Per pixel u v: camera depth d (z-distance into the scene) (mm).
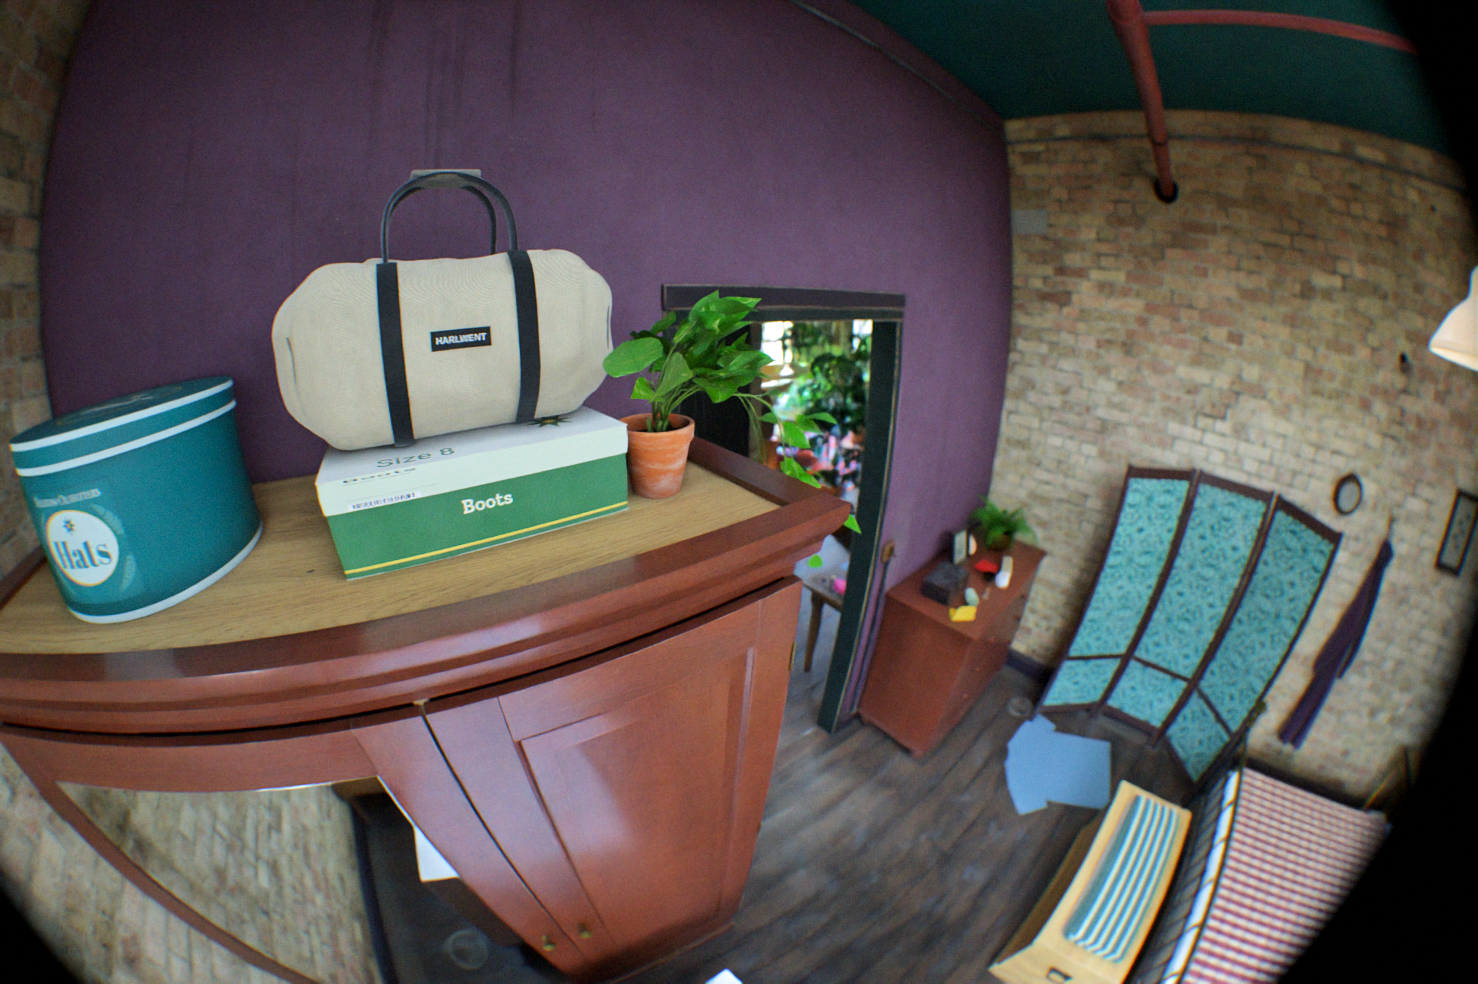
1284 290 843
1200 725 1024
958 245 1842
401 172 752
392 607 410
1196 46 622
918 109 1543
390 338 468
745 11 1054
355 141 684
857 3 1245
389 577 462
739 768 717
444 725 402
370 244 755
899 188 1538
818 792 1829
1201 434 1375
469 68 760
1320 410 715
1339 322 559
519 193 890
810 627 2647
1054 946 477
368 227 745
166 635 267
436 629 370
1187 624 1322
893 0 1176
